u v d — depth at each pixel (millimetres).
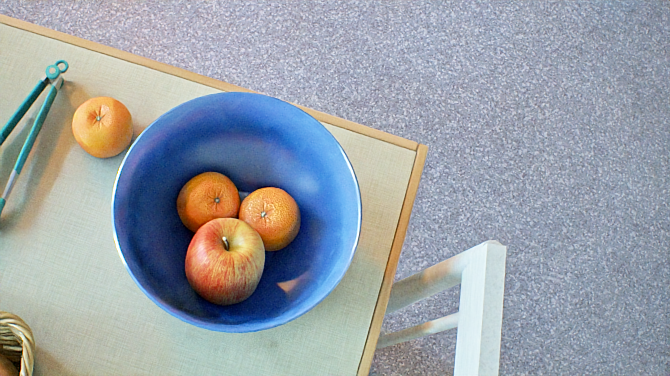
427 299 1591
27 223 796
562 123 1752
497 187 1684
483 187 1680
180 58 1678
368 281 826
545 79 1780
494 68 1771
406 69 1740
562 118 1756
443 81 1743
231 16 1723
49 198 807
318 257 792
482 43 1786
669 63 1844
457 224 1647
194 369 775
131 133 815
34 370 753
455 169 1684
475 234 1646
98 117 794
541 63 1792
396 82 1727
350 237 748
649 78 1822
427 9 1794
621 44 1840
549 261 1650
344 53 1732
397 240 843
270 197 779
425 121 1708
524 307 1612
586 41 1828
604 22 1852
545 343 1595
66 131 831
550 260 1651
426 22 1783
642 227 1703
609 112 1778
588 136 1752
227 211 777
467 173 1685
